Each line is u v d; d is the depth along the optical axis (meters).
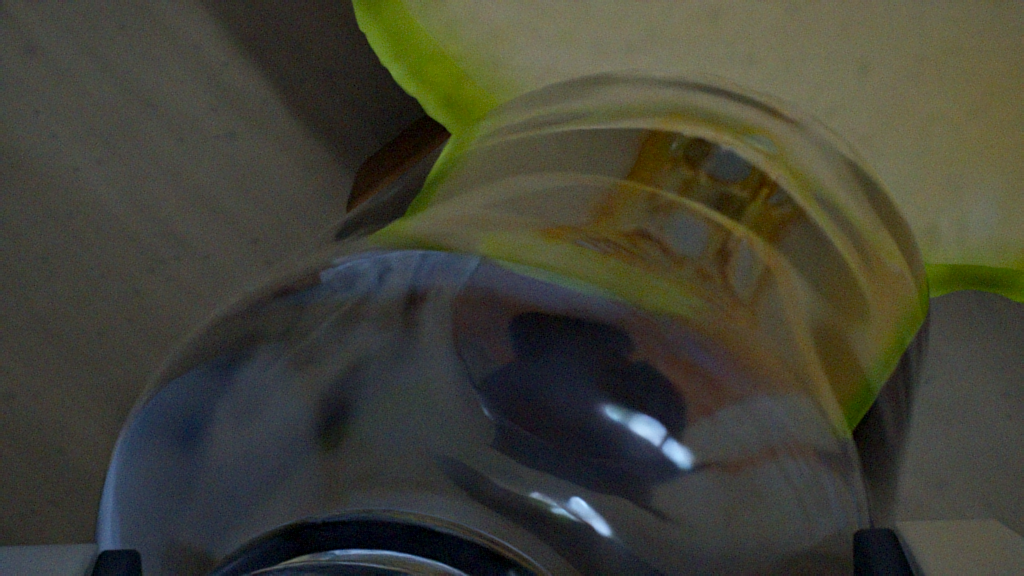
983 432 0.331
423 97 0.228
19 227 0.324
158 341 0.332
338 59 0.308
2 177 0.320
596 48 0.224
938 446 0.333
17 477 0.345
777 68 0.224
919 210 0.231
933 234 0.232
